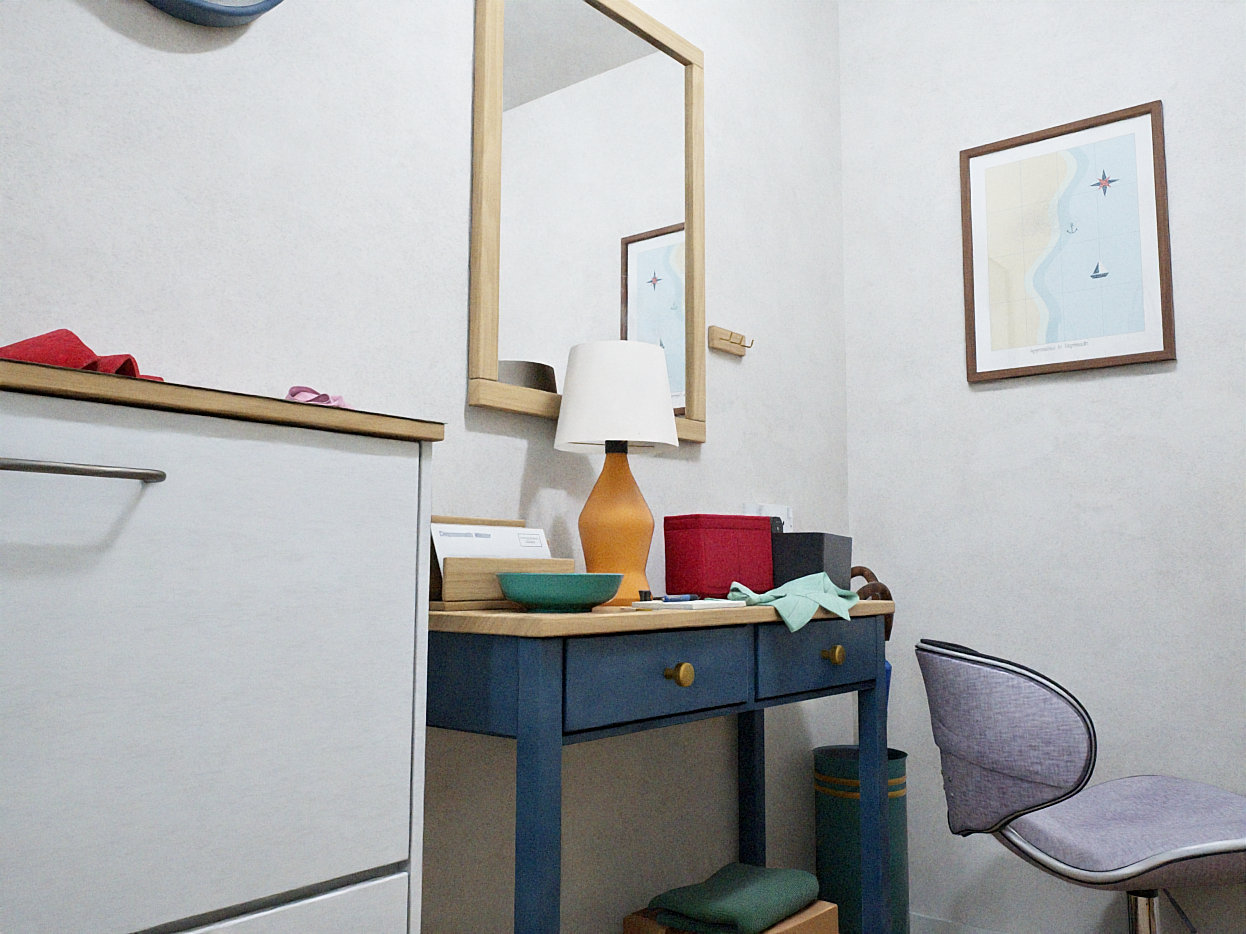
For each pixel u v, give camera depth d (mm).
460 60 1610
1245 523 1984
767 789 2151
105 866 880
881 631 1903
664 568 1928
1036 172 2283
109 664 894
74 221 1141
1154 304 2106
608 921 1742
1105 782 1966
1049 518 2215
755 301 2244
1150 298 2112
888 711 2406
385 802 1106
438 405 1529
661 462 1943
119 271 1176
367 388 1432
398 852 1115
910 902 2333
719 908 1609
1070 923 2118
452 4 1605
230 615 983
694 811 1950
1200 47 2108
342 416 1082
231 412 986
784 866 2182
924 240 2452
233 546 990
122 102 1191
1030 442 2254
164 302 1214
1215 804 1762
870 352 2515
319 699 1052
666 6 2057
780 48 2406
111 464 906
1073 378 2209
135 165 1198
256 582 1006
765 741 2157
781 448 2287
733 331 2167
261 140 1329
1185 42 2127
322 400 1129
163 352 1209
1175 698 2033
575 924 1680
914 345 2444
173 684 936
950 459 2365
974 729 1664
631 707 1328
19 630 840
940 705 1749
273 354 1321
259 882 988
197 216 1254
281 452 1037
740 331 2189
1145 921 1709
